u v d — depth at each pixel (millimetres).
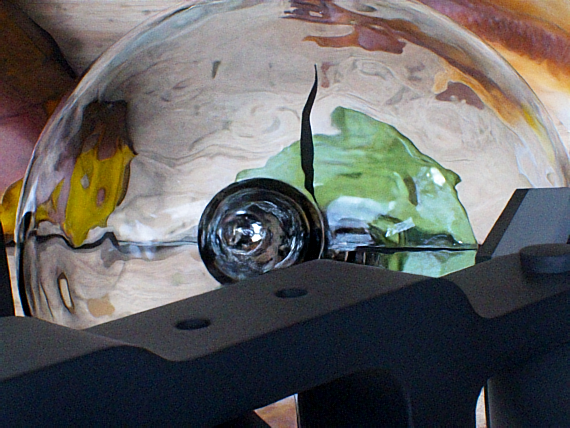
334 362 90
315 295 94
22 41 466
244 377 85
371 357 92
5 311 181
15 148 448
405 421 96
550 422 113
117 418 78
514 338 103
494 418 117
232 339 85
